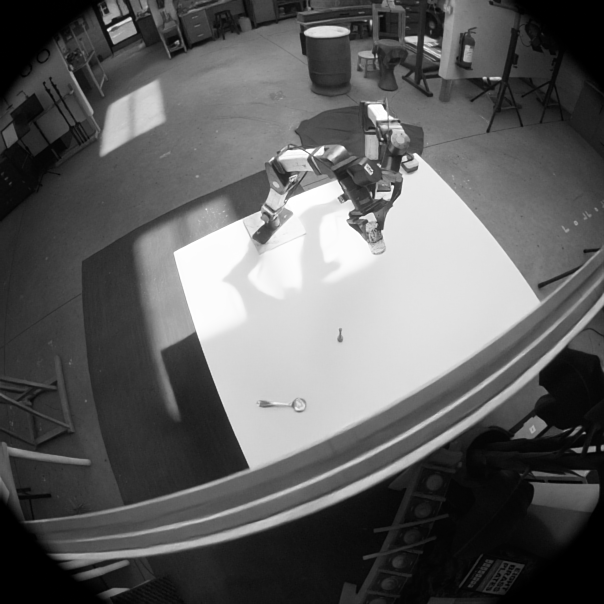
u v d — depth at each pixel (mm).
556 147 2529
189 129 3051
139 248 2375
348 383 1086
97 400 1861
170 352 1968
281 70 3479
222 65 3829
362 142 2608
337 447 158
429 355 1094
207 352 1185
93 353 2019
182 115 3232
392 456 153
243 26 4518
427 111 2817
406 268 1250
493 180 2337
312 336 1172
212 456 1666
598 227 2043
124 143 3178
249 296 1267
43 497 1447
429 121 2733
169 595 1161
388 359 1106
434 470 1111
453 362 1071
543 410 747
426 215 1352
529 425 1487
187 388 1857
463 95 2972
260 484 153
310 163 842
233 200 2462
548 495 837
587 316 167
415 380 1063
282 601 1224
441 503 1057
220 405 1796
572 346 1669
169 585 1251
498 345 170
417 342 1120
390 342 1132
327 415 1047
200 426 1749
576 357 572
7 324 2261
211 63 3945
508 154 2479
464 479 1213
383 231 1335
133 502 1543
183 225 2414
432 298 1185
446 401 168
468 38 1999
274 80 3351
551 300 177
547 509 761
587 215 2109
